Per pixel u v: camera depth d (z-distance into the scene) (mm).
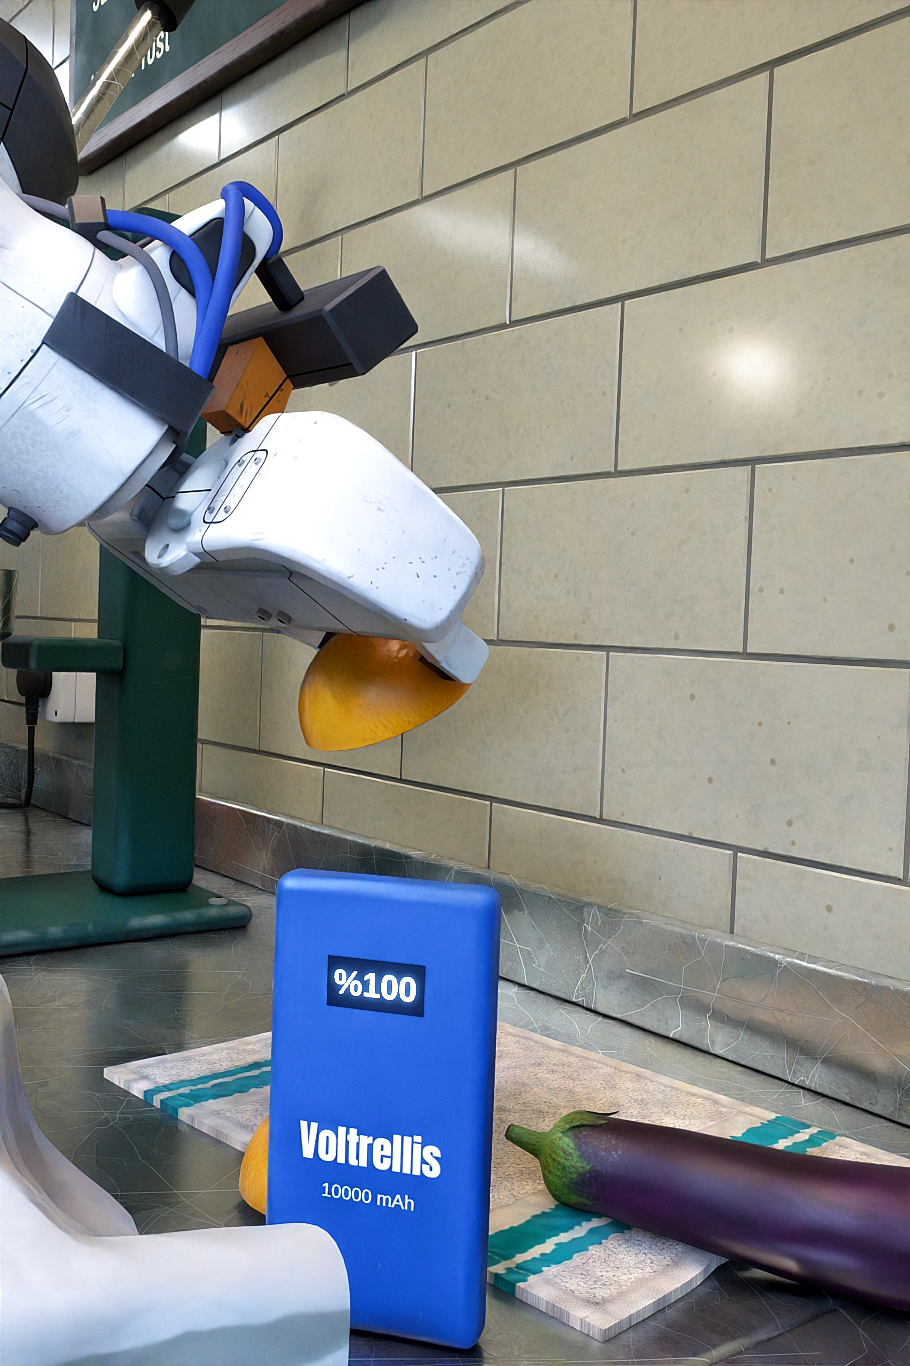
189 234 438
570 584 784
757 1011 639
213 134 1147
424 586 421
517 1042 658
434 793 890
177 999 724
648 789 733
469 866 827
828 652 639
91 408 413
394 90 931
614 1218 445
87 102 824
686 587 712
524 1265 429
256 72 1087
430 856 858
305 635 563
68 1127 540
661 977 689
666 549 724
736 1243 422
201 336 421
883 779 615
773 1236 416
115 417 417
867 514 622
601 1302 407
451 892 380
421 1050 381
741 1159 432
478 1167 379
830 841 638
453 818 873
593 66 771
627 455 748
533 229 812
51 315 403
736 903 684
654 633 730
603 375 763
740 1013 648
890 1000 581
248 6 1054
